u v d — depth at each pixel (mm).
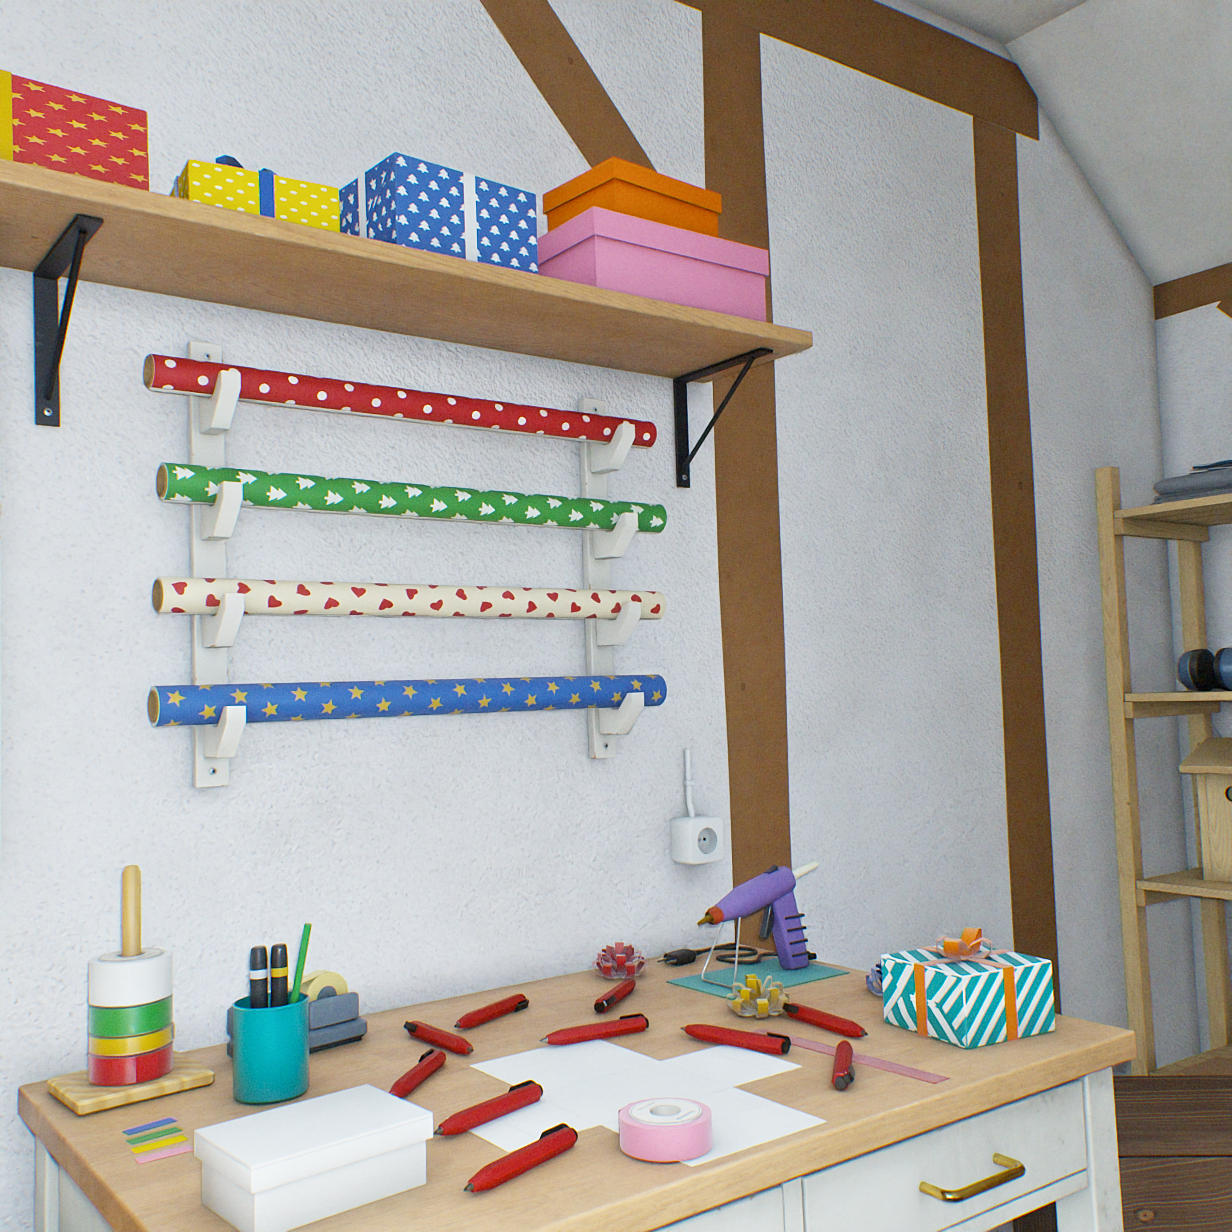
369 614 1502
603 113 1853
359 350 1591
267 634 1493
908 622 2190
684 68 1959
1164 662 2671
